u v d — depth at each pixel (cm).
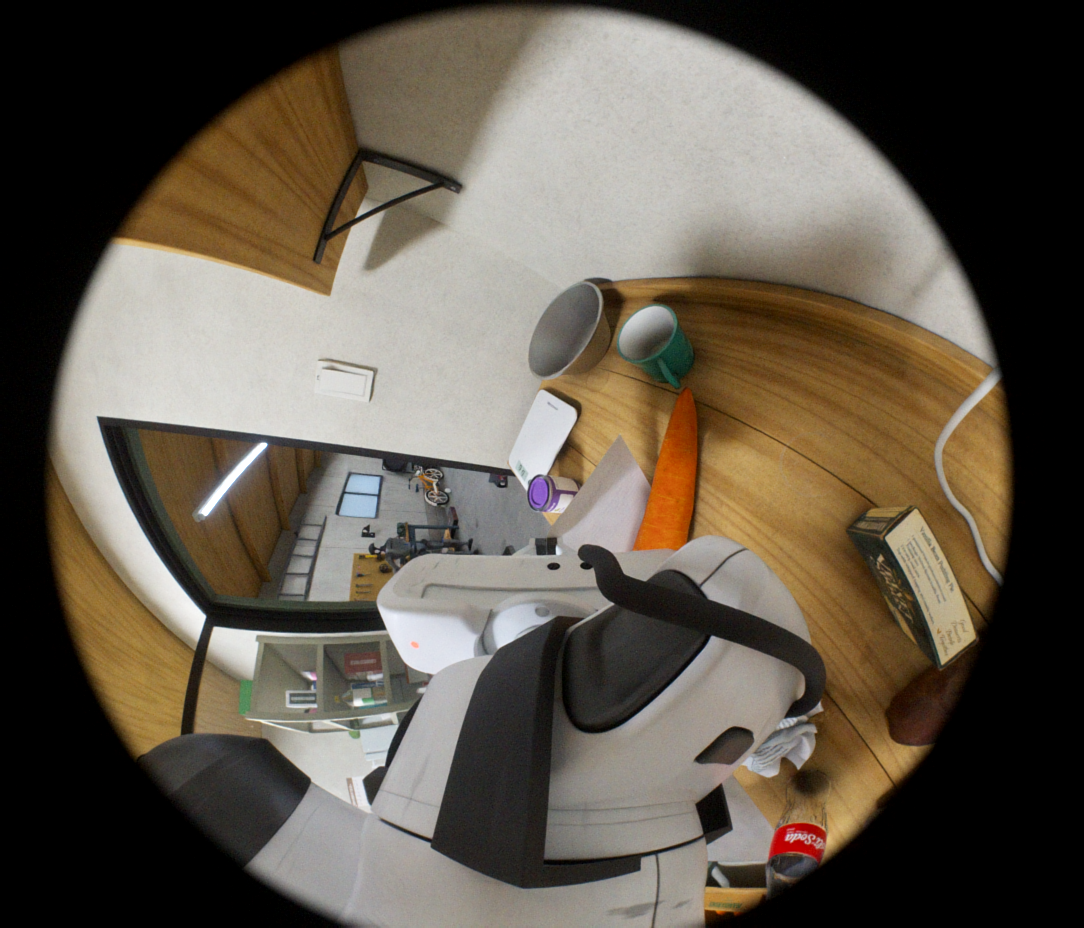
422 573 13.6
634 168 9.3
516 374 53.3
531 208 19.8
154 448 39.4
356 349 35.4
